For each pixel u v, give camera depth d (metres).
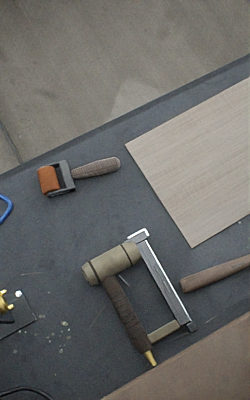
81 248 1.024
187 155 1.086
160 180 1.067
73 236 1.031
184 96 1.136
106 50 2.197
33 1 2.261
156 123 1.113
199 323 0.987
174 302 0.968
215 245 1.035
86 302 0.992
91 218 1.044
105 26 2.233
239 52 2.215
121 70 2.169
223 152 1.091
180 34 2.233
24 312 0.977
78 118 2.095
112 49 2.199
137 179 1.073
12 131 2.068
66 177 1.035
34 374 0.950
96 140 1.097
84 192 1.060
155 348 0.971
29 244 1.024
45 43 2.198
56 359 0.959
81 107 2.111
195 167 1.079
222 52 2.212
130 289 1.003
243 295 1.006
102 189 1.064
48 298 0.992
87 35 2.217
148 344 0.943
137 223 1.044
